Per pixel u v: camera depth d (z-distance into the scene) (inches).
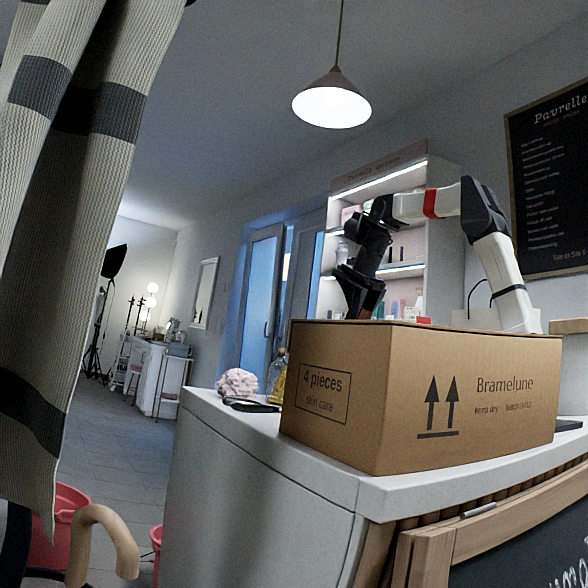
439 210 34.81
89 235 14.24
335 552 11.54
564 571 11.35
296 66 100.38
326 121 70.21
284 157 148.36
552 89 73.40
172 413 165.88
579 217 61.01
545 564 11.12
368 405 14.61
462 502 12.47
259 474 17.58
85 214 14.47
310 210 154.16
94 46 17.99
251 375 28.97
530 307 26.77
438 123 98.83
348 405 15.60
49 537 10.17
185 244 257.95
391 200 38.61
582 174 62.87
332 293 102.16
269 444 17.88
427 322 25.95
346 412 15.51
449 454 14.23
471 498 12.70
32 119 13.81
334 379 16.98
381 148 115.67
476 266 76.29
